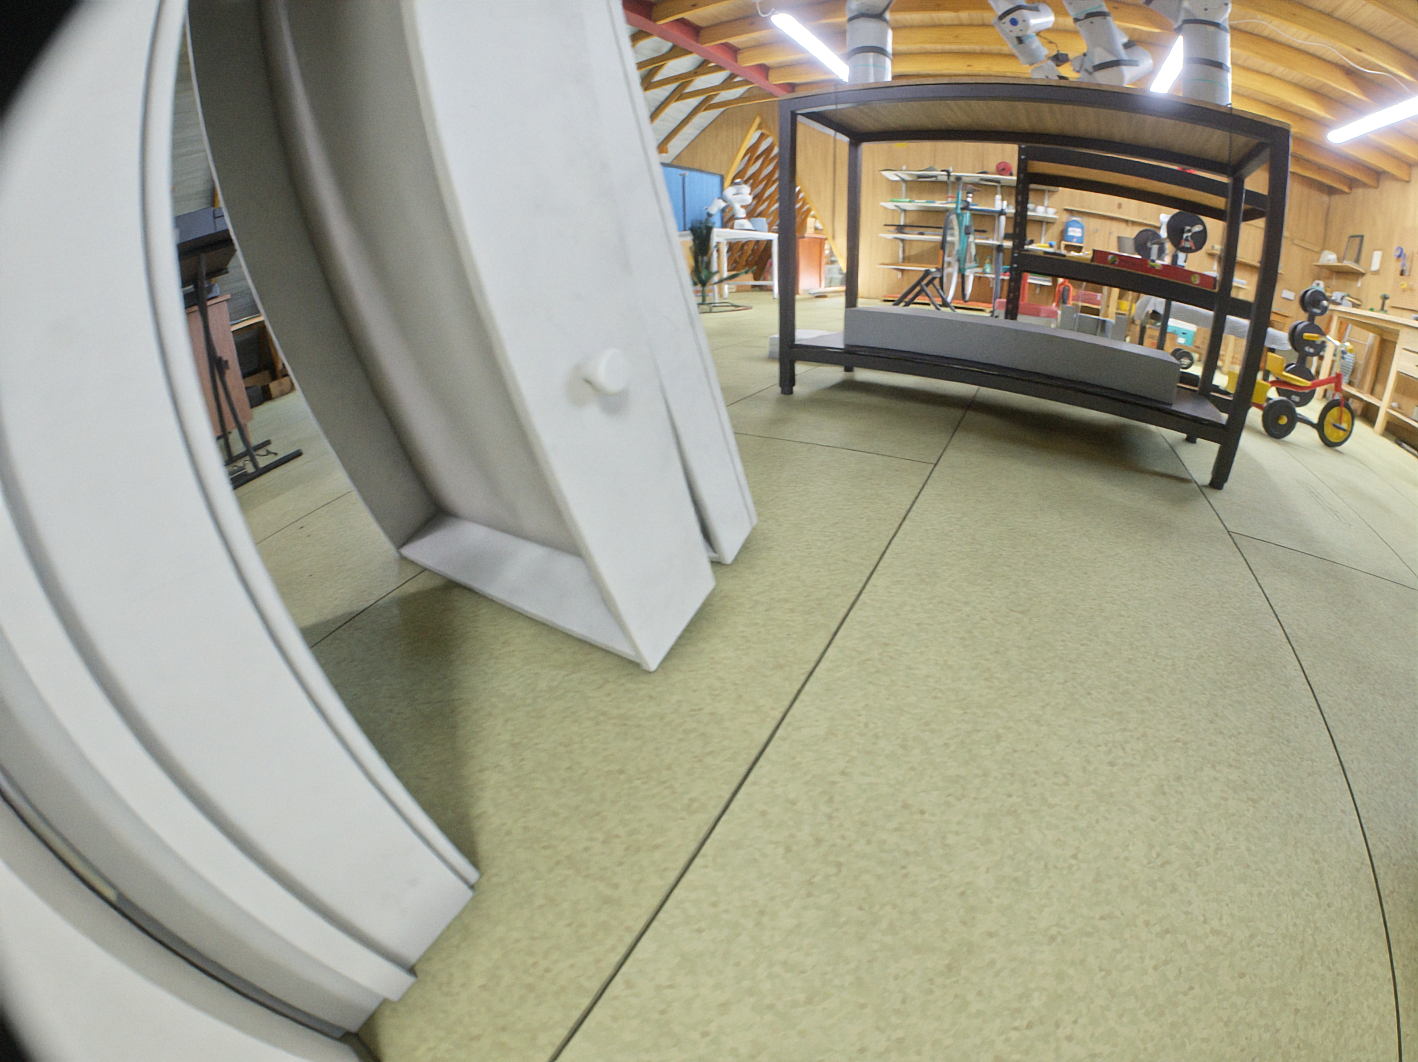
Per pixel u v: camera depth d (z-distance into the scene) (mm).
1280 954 215
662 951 272
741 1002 247
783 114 1024
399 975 206
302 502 892
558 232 267
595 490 370
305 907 154
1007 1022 228
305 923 152
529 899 290
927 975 261
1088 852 326
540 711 445
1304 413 2250
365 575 633
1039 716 448
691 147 5800
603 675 491
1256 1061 156
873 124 1200
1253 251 3841
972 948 274
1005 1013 233
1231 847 304
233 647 135
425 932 240
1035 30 936
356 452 568
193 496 111
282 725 159
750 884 318
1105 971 245
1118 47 773
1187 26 573
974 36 2503
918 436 1138
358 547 706
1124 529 776
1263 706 430
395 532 660
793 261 1252
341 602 572
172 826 93
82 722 60
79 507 62
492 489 594
